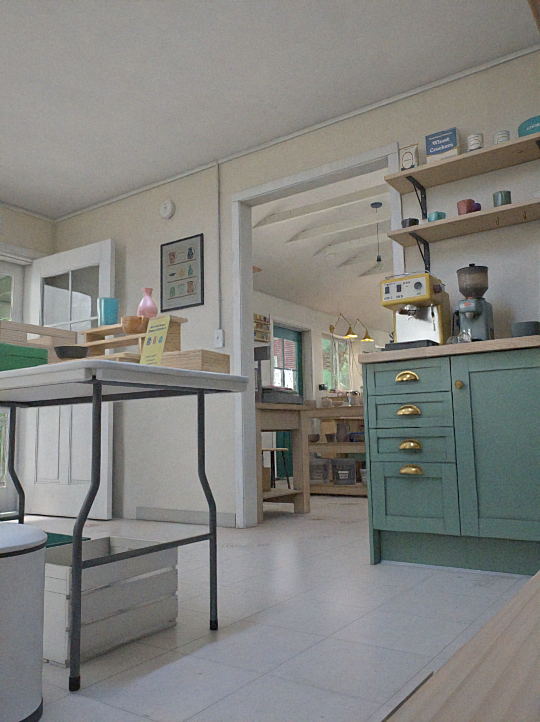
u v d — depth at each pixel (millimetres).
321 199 6078
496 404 2326
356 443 5361
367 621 1783
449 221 2852
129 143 3810
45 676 1422
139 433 4257
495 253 2950
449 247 3087
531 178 2887
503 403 2311
